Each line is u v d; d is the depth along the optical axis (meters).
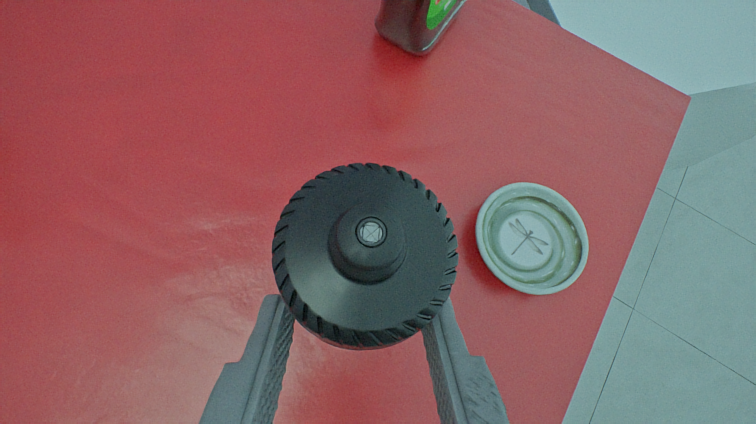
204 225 0.314
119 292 0.293
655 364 1.004
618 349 1.008
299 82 0.365
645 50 0.594
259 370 0.129
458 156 0.354
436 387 0.139
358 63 0.378
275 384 0.140
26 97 0.337
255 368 0.129
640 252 1.101
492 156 0.357
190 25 0.376
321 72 0.371
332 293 0.120
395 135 0.356
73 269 0.295
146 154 0.330
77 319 0.284
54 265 0.295
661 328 1.035
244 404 0.116
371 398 0.284
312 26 0.387
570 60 0.401
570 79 0.393
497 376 0.296
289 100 0.358
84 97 0.342
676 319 1.047
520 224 0.328
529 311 0.314
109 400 0.270
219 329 0.290
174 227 0.312
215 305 0.295
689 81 0.581
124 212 0.312
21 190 0.311
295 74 0.368
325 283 0.121
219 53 0.368
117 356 0.279
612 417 0.954
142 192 0.319
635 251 1.100
